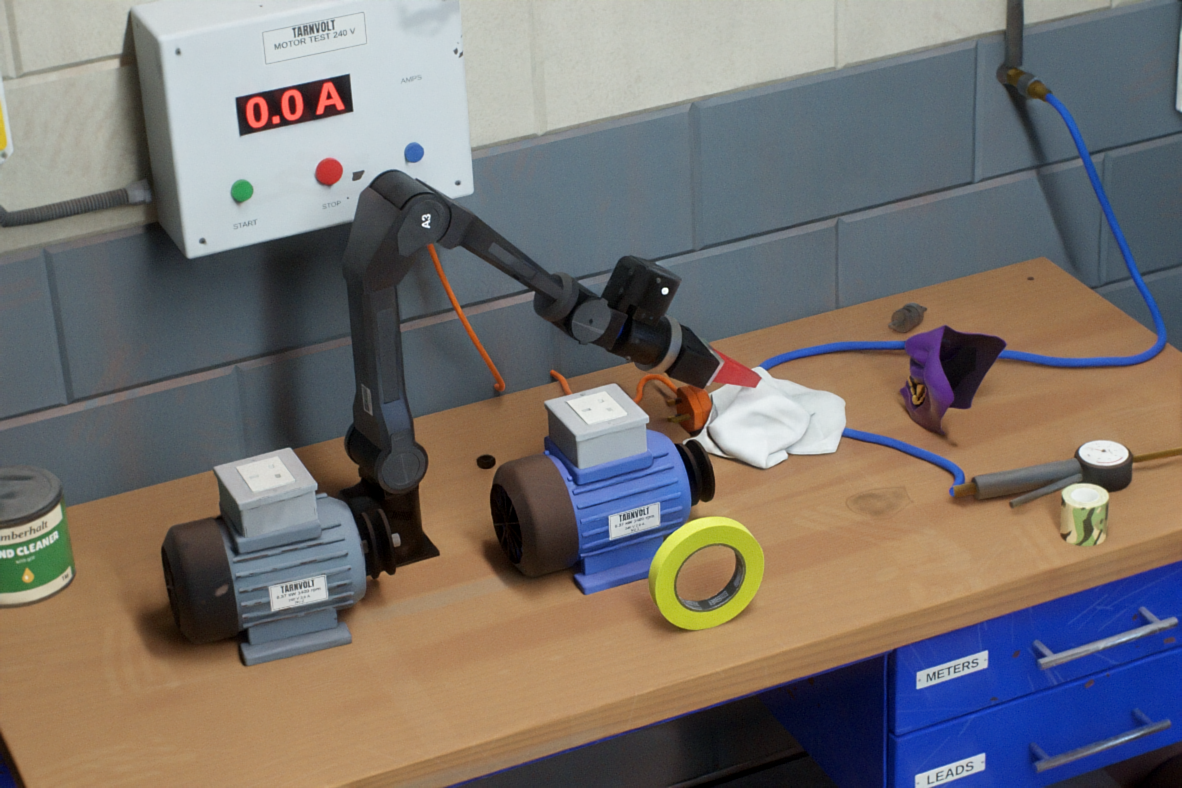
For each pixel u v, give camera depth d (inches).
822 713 126.96
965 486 121.79
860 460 126.08
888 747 121.40
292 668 113.37
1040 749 123.56
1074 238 144.59
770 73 132.18
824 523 121.44
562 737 110.12
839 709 125.07
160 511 124.83
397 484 117.76
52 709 111.55
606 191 131.12
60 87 117.28
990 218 141.65
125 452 126.16
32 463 124.38
